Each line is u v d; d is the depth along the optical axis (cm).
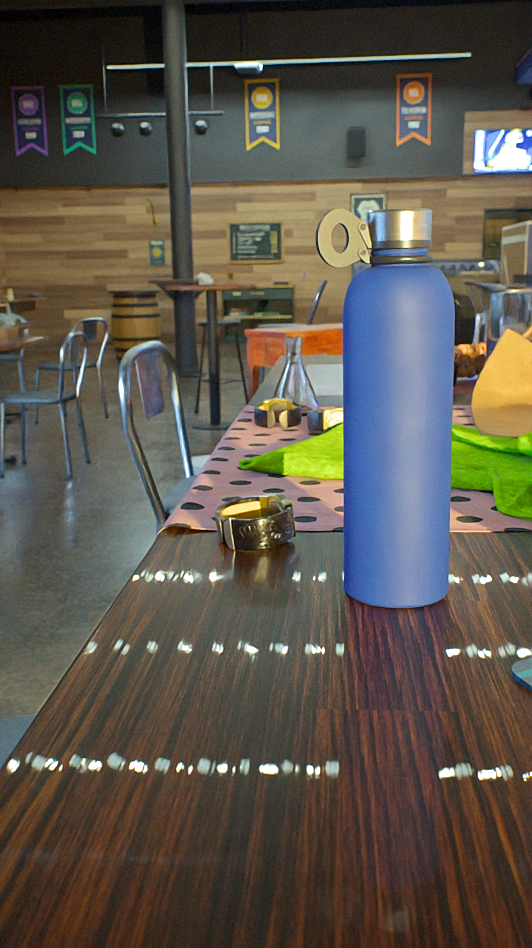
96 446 614.5
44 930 31.6
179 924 31.8
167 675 51.3
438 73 1425.3
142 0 1145.1
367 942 30.8
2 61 1467.6
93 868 34.8
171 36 940.6
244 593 64.2
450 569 68.6
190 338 1009.6
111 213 1505.9
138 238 1511.7
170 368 230.1
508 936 31.0
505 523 80.4
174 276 997.1
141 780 40.8
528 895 32.9
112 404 812.4
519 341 147.6
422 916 32.0
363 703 47.6
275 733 44.7
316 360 231.4
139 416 741.1
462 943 30.7
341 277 1502.2
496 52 1413.0
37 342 554.0
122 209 1503.2
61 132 1485.2
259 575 68.0
